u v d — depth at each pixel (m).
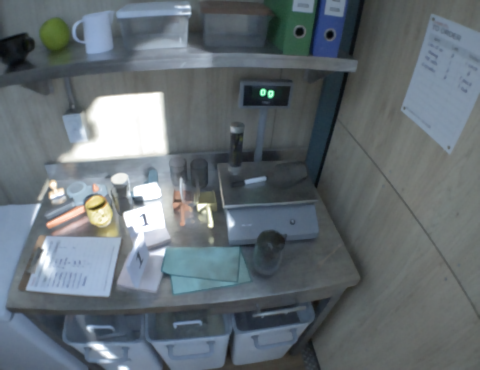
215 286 0.810
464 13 0.463
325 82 1.025
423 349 0.650
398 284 0.785
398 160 0.774
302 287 0.823
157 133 1.074
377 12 0.764
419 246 0.699
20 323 0.781
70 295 0.735
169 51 0.670
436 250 0.635
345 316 1.112
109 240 0.899
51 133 0.980
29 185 1.110
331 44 0.692
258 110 1.083
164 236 0.915
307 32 0.665
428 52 0.599
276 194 0.971
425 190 0.672
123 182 1.017
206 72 0.951
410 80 0.684
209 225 0.934
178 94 0.986
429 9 0.561
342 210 1.128
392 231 0.817
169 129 1.072
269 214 0.936
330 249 0.935
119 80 0.910
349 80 0.990
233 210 0.931
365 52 0.866
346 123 1.048
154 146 1.109
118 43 0.739
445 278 0.598
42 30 0.644
